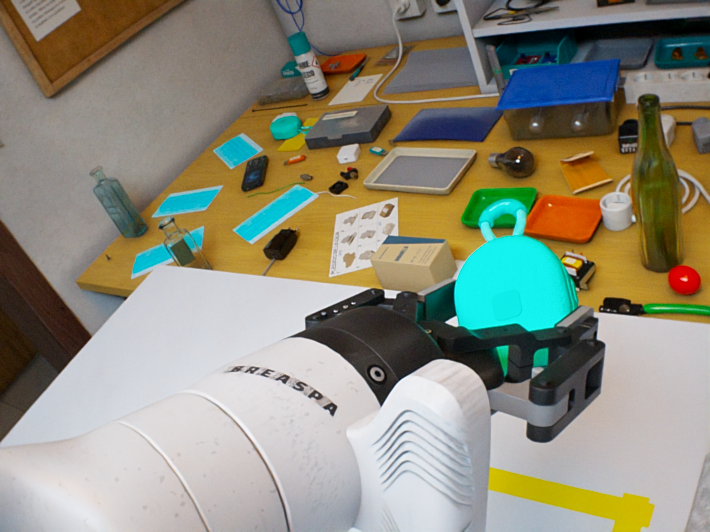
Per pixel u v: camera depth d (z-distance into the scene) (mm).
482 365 273
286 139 1644
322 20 1968
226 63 1874
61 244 1483
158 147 1699
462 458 187
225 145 1759
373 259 1022
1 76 1319
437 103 1498
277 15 2032
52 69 1407
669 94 1160
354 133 1460
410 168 1309
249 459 189
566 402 259
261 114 1843
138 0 1582
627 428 540
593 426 555
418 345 251
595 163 1102
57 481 163
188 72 1760
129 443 178
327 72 1883
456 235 1097
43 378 2624
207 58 1812
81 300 1538
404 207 1216
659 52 1261
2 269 1354
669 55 1257
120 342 924
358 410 218
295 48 1675
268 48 2015
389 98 1613
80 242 1526
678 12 1112
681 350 577
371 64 1838
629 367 586
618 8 1192
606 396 573
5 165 1349
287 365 221
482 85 1436
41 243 1439
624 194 958
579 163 1119
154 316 943
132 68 1607
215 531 173
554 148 1189
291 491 193
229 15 1866
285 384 212
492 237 401
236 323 858
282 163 1546
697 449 499
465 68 1580
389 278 1029
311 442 202
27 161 1393
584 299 885
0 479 159
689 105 1130
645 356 588
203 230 1433
